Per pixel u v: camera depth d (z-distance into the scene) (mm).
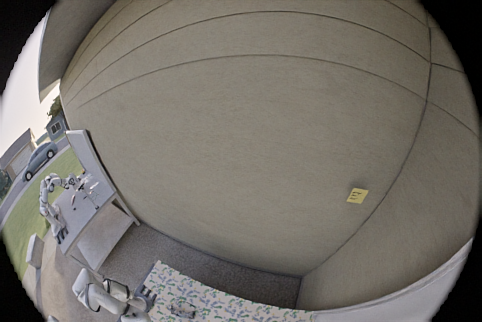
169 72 499
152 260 1595
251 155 616
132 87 594
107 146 1071
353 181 510
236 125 556
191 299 759
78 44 535
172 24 358
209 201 916
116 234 1617
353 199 490
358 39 230
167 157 816
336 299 533
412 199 285
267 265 1336
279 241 953
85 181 1731
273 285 1365
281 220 810
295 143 516
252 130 546
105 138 999
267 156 593
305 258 1025
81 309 575
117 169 1238
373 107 331
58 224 884
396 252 286
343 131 425
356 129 401
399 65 201
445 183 128
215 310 703
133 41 424
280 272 1408
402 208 332
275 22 296
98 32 386
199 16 327
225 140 617
